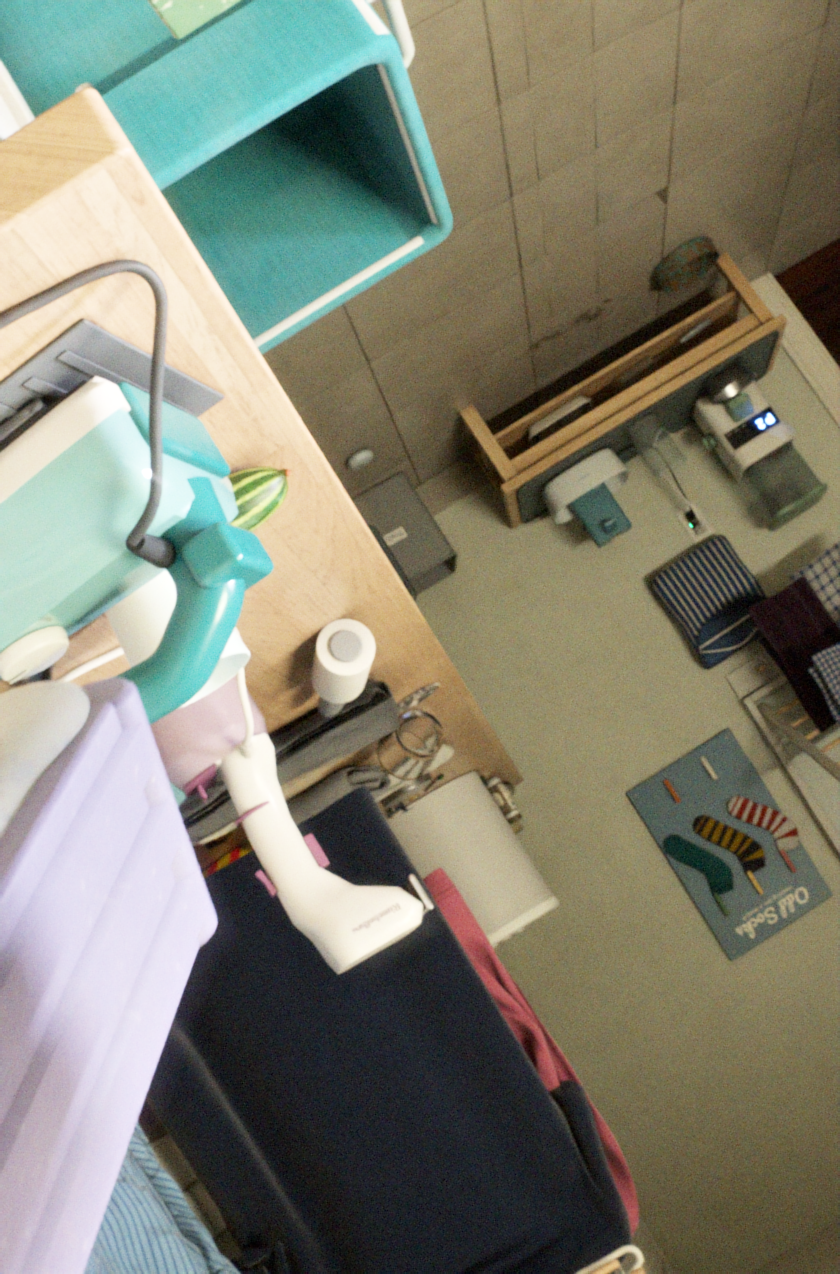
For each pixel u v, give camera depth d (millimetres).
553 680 4463
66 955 66
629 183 3388
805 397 4514
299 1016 1857
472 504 4572
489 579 4531
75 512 708
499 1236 1787
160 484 685
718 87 3155
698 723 4396
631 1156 4215
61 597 731
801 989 4240
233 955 1883
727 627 4403
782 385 4527
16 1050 58
